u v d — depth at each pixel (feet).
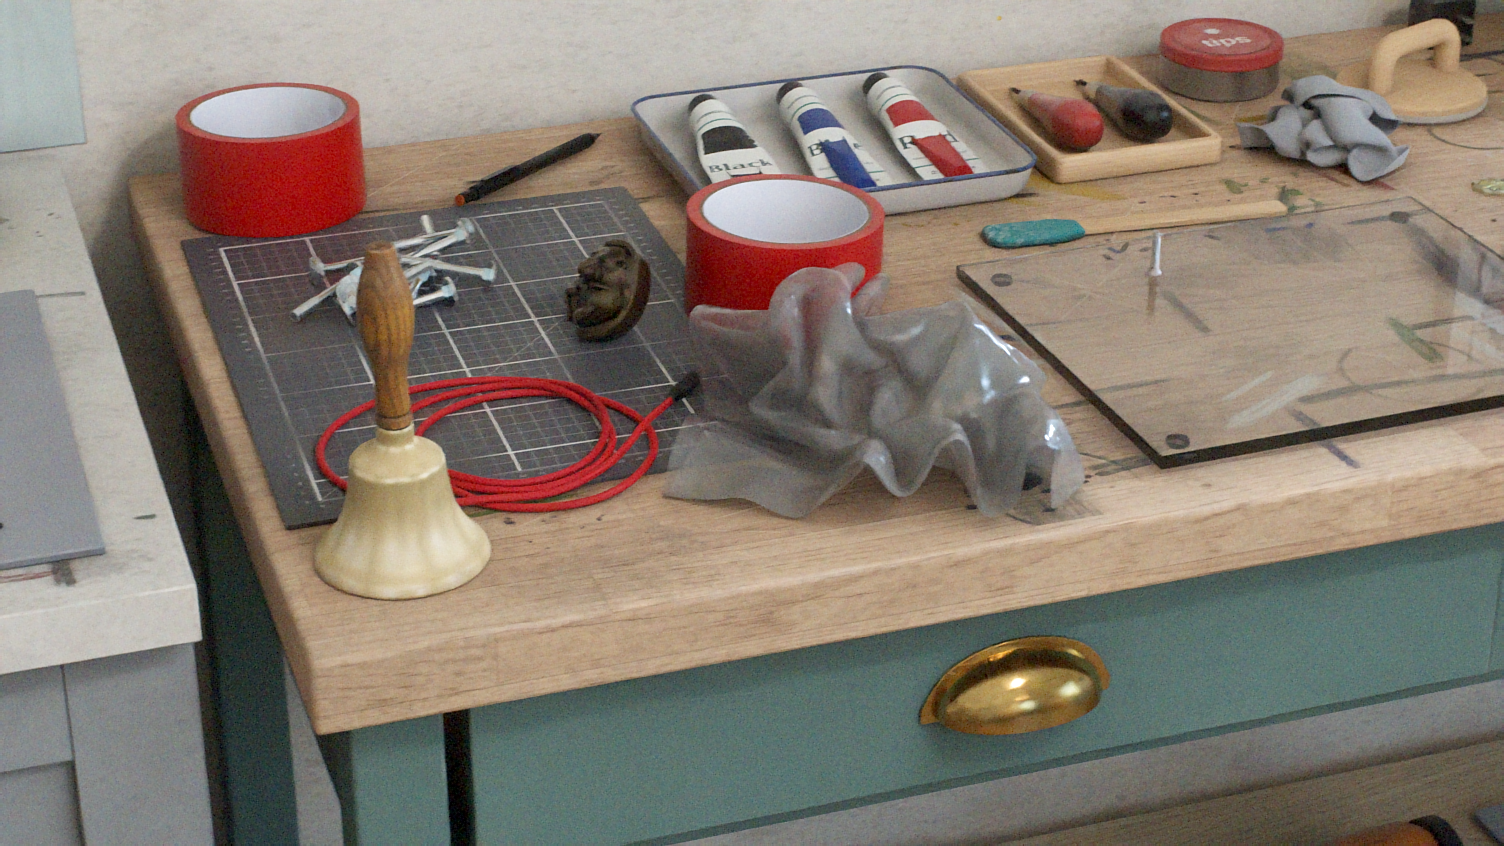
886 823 7.180
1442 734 7.687
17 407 4.628
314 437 4.694
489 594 4.257
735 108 6.002
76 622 4.115
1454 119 5.996
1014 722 4.577
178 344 5.202
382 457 4.239
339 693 4.121
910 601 4.389
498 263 5.329
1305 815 7.264
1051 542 4.429
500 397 4.813
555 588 4.273
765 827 7.057
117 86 5.688
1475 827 7.219
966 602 4.425
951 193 5.560
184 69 5.719
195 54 5.712
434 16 5.844
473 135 5.988
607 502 4.514
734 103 5.998
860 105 6.076
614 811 4.500
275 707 6.190
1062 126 5.784
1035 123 5.963
